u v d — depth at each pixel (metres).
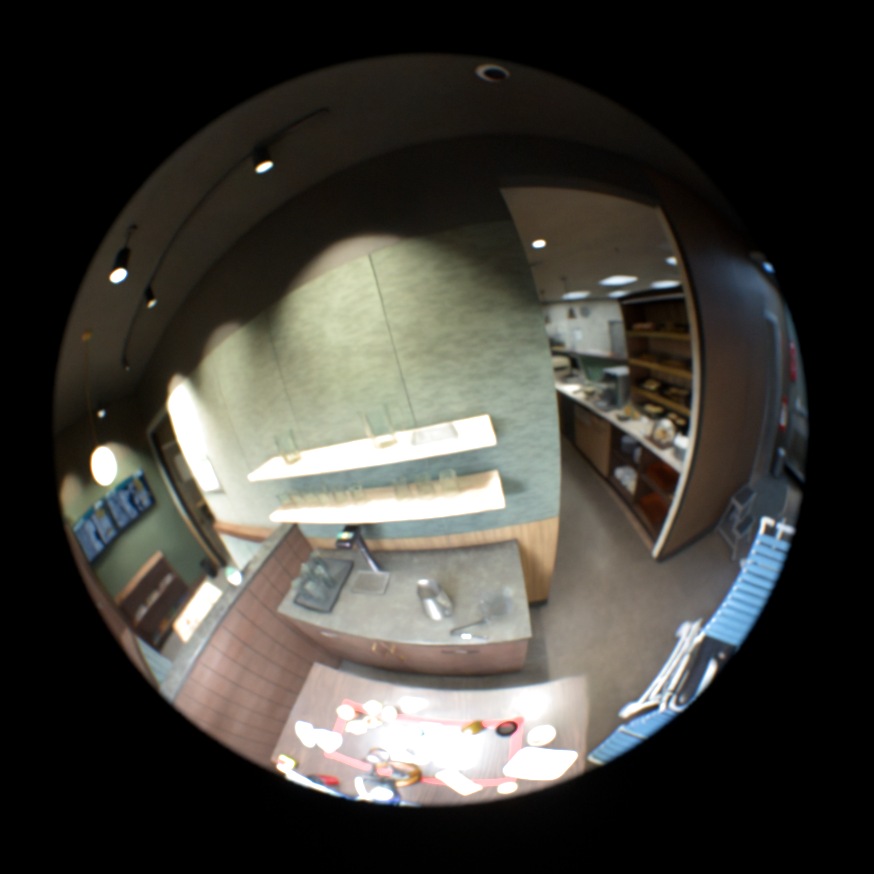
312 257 0.794
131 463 1.279
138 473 1.366
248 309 0.908
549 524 1.099
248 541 1.444
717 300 0.456
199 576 1.907
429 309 0.835
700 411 0.761
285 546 1.215
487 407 0.938
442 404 0.959
